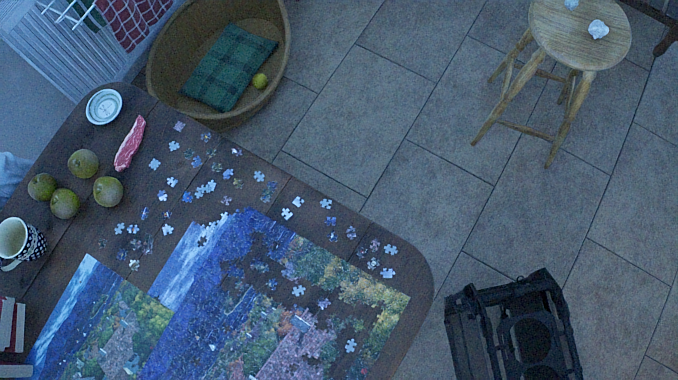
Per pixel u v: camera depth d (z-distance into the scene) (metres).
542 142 1.819
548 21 1.225
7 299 0.922
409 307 0.927
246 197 1.012
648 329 1.587
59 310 0.959
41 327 0.951
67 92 1.604
